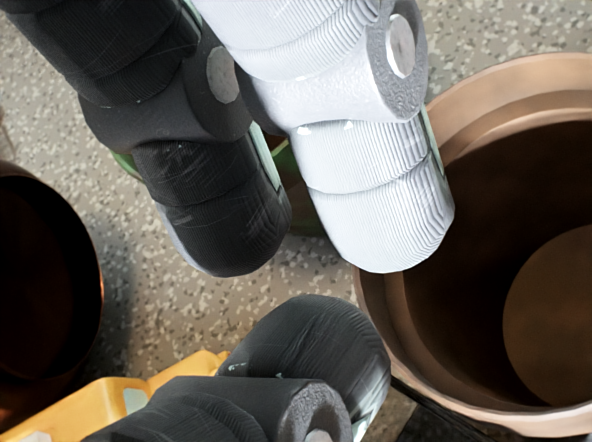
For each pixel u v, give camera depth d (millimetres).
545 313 350
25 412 396
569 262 353
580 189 337
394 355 278
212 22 128
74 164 510
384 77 132
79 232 435
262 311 416
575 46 390
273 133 145
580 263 351
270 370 145
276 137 444
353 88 132
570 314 345
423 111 146
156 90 145
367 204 143
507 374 337
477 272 344
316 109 137
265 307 416
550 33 398
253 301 420
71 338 422
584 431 261
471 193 328
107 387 349
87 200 495
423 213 145
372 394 156
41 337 406
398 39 136
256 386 139
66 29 135
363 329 158
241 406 136
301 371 145
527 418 251
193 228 160
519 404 290
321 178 144
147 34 139
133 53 139
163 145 154
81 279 436
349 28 127
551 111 305
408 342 298
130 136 155
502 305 358
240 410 132
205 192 157
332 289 403
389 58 134
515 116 310
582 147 317
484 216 337
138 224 471
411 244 147
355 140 138
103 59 139
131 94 144
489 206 336
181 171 155
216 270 166
